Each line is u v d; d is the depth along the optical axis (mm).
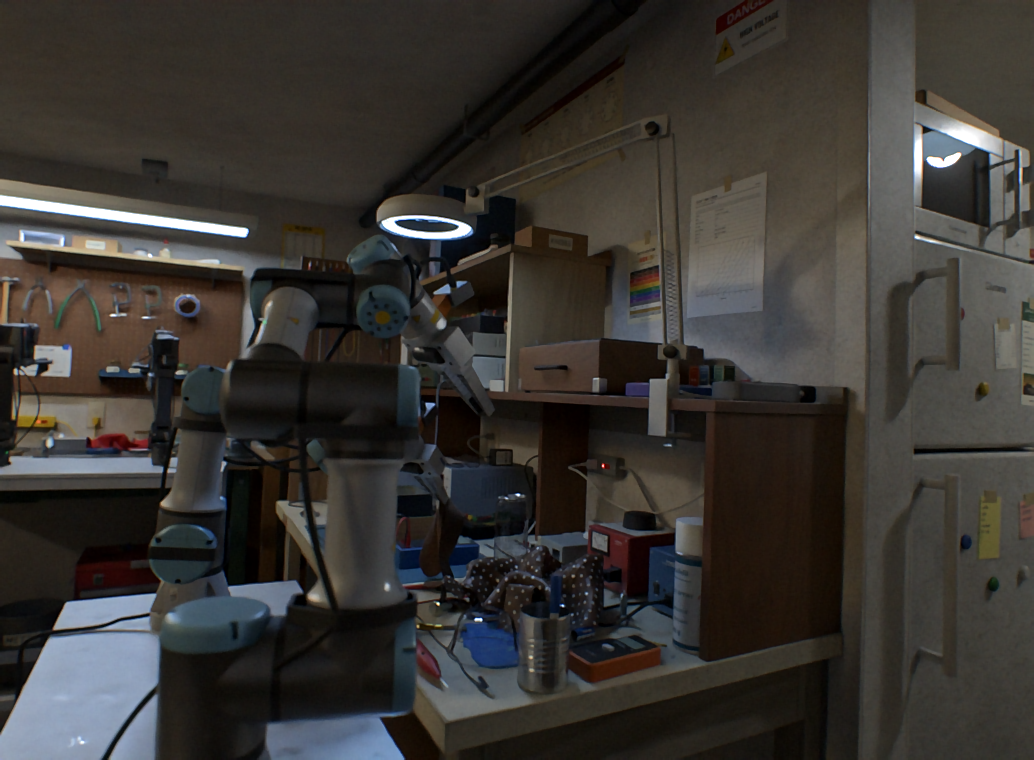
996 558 1237
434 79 1983
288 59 1886
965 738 1174
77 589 2481
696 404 955
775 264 1227
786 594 989
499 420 2258
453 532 1237
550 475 1645
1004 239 1345
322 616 543
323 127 2384
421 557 1275
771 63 1259
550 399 1335
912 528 1108
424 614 1069
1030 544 1300
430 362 919
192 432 957
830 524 1042
